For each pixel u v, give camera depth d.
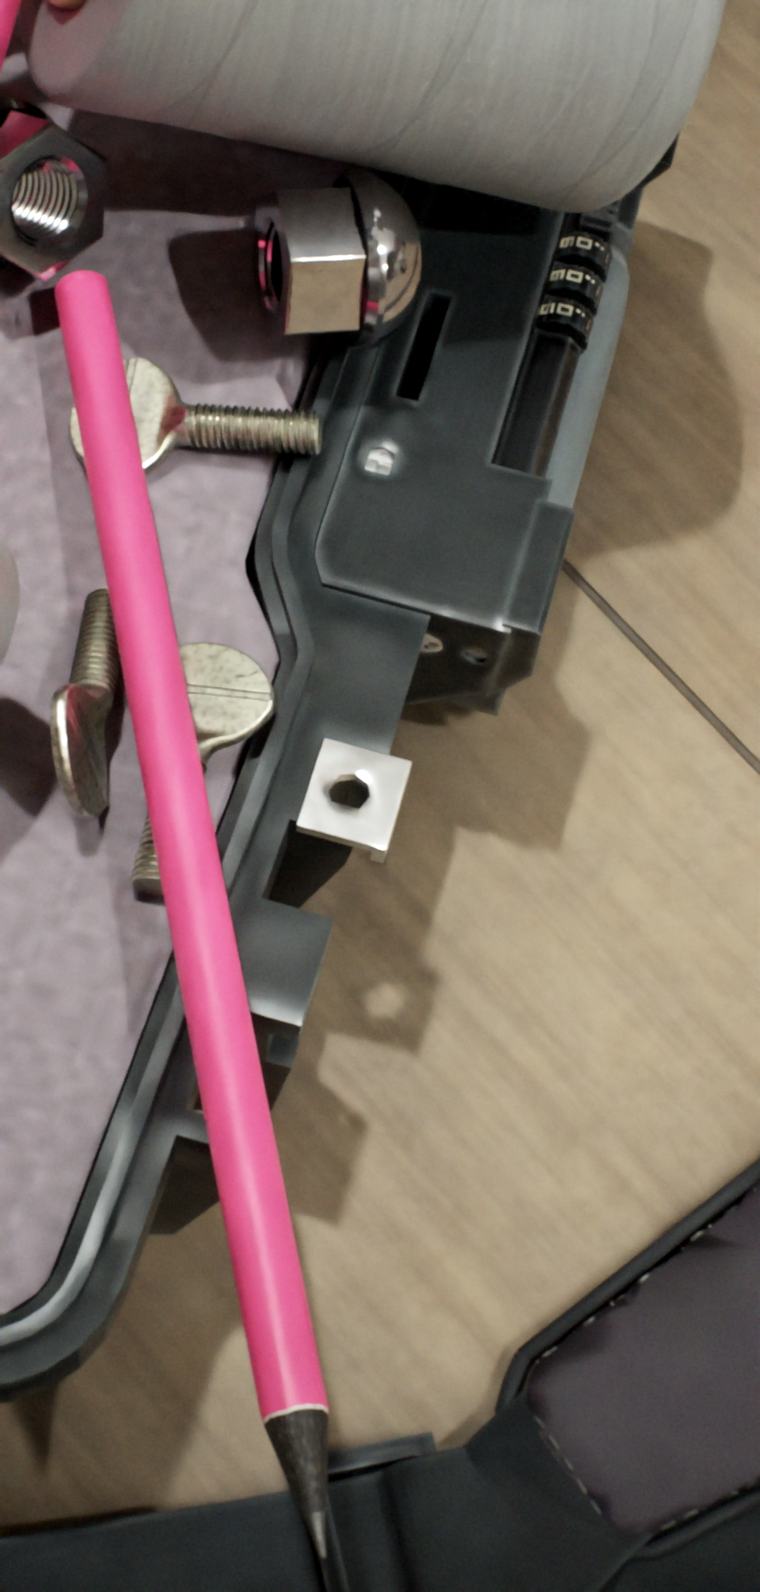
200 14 0.343
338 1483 0.357
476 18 0.354
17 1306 0.325
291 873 0.369
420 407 0.388
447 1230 0.378
